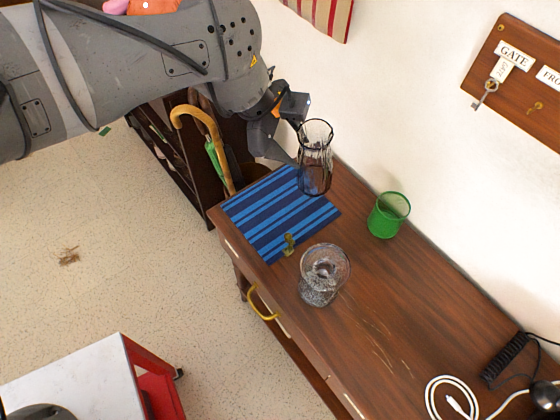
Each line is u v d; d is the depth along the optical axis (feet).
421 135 2.520
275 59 3.496
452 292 2.791
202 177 4.662
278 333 4.398
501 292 2.699
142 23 1.232
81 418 2.535
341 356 2.535
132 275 5.389
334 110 3.169
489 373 2.486
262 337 4.965
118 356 2.749
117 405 2.580
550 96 1.691
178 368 4.570
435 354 2.554
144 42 1.175
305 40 2.985
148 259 5.526
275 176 3.314
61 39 1.131
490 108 1.960
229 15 1.364
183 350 4.859
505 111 1.900
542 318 2.512
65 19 1.151
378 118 2.776
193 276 5.399
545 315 2.477
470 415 2.352
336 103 3.095
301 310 2.697
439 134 2.390
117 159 6.510
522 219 2.223
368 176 3.280
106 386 2.642
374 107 2.748
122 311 5.111
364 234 3.037
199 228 5.818
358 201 3.207
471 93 2.000
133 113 5.816
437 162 2.532
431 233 2.991
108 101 1.279
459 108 2.169
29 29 1.095
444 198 2.661
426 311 2.711
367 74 2.626
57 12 1.153
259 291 3.184
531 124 1.828
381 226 3.069
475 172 2.319
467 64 1.986
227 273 5.434
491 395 2.426
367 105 2.799
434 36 2.055
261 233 3.008
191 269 5.455
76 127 1.273
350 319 2.670
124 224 5.830
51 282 5.310
